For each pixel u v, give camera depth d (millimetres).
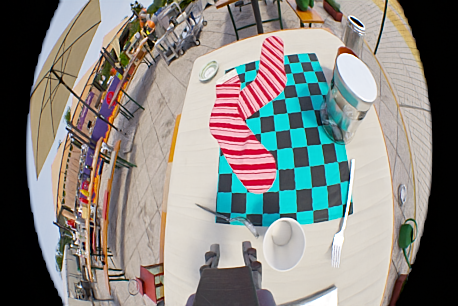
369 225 132
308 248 193
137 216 1500
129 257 1343
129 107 3149
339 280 132
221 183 314
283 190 253
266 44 410
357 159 192
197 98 454
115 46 3465
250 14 2024
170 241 308
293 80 323
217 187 315
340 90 153
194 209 320
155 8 4961
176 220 325
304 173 244
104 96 3528
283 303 170
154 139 1831
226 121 356
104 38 3241
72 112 1942
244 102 361
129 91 3924
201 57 543
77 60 928
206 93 445
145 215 1432
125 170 2054
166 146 1638
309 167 243
